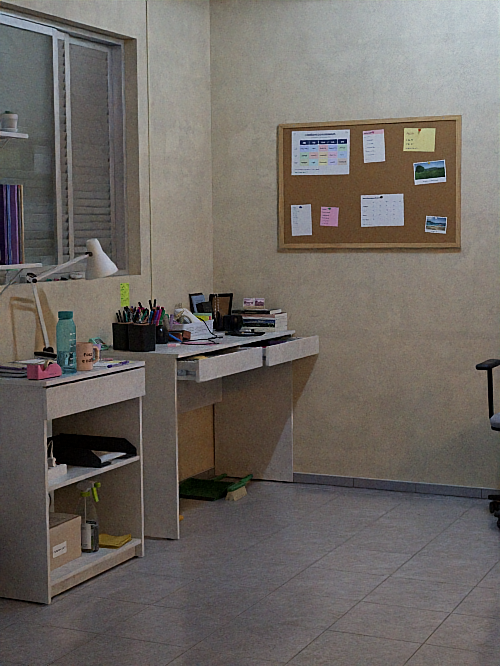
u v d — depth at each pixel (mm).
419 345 5579
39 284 4650
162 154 5507
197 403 5773
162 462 4819
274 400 5892
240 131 5879
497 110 5332
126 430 4546
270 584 4211
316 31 5666
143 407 4835
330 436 5810
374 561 4487
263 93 5809
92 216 5193
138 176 5322
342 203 5669
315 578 4278
